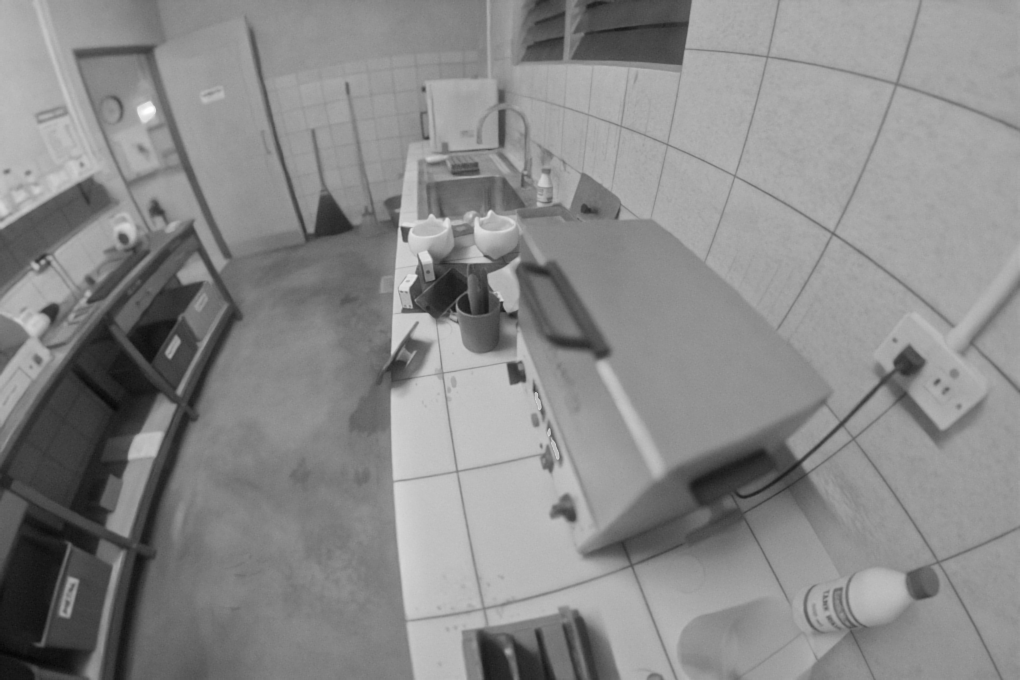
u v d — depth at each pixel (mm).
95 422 1021
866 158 248
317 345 1815
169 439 1137
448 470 474
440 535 400
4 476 339
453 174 1521
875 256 268
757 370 233
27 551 425
